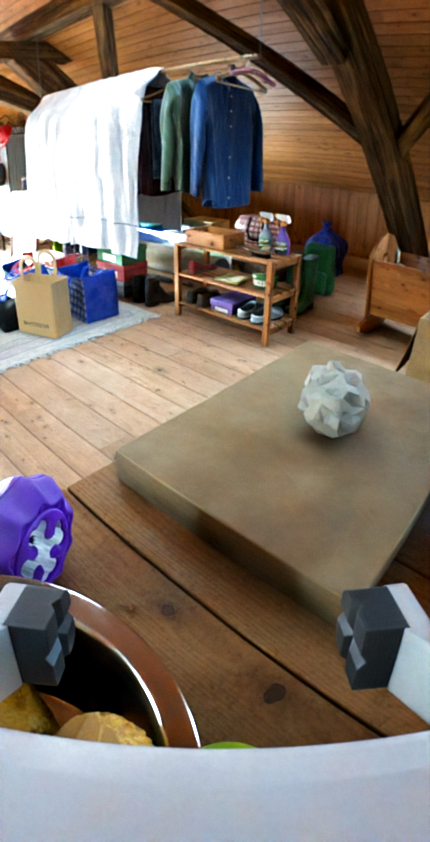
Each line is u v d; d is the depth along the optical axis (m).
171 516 0.372
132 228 2.839
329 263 3.133
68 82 3.708
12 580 0.223
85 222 3.181
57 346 2.529
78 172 3.000
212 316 2.897
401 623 0.075
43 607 0.088
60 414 1.914
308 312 2.950
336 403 0.376
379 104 2.103
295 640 0.264
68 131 2.892
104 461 1.630
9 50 3.216
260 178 2.498
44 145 3.161
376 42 1.893
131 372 2.240
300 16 1.605
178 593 0.305
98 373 2.238
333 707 0.219
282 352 2.404
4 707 0.178
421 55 2.017
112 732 0.144
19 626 0.082
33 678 0.084
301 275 3.019
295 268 2.443
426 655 0.068
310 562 0.283
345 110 2.454
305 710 0.220
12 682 0.082
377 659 0.076
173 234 4.093
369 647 0.076
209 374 2.201
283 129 3.628
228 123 2.219
